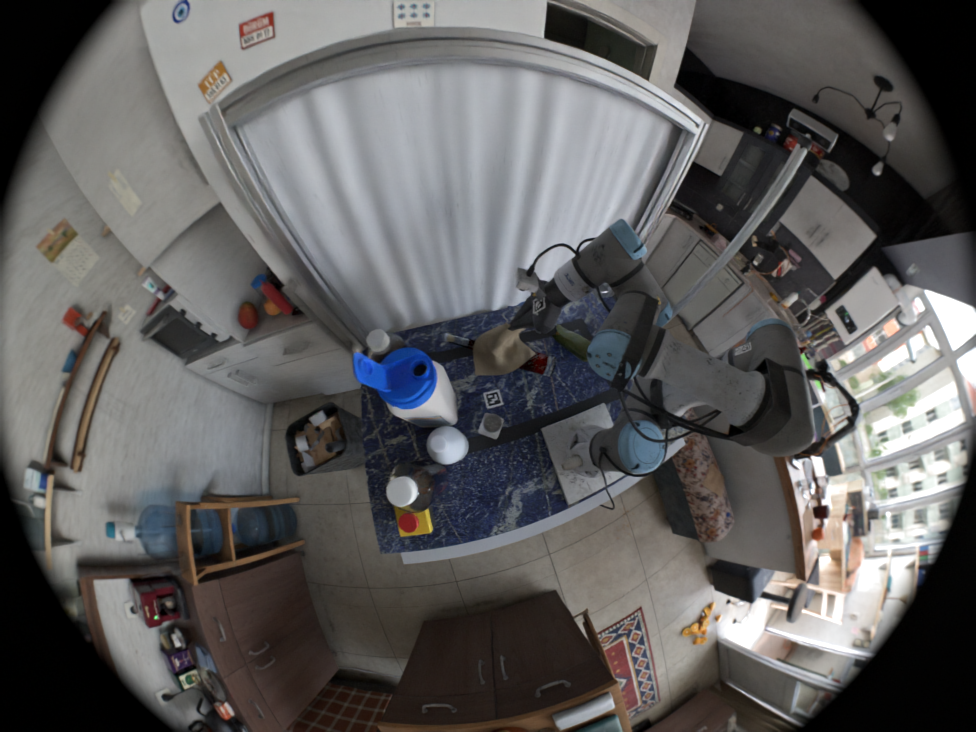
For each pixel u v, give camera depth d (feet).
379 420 1.517
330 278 1.285
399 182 0.922
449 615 1.941
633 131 0.828
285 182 0.653
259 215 0.611
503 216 1.282
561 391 1.691
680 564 2.020
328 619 1.376
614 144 0.925
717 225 4.409
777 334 0.354
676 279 5.655
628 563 2.363
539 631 1.259
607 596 1.992
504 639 1.219
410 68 0.454
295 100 0.372
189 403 1.607
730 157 2.515
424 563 2.581
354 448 2.651
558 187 1.183
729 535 1.590
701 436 2.554
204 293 1.306
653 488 3.234
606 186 1.213
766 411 0.273
